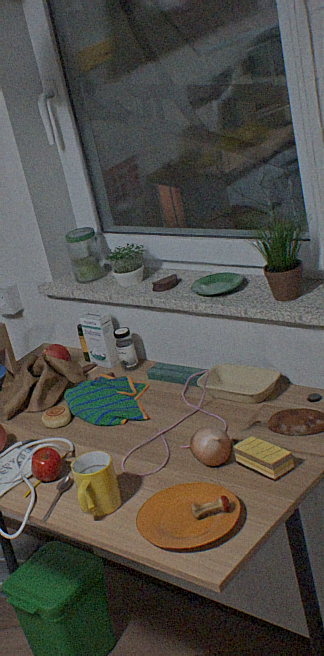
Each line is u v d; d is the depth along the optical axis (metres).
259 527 1.684
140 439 2.049
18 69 2.369
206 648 2.517
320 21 1.710
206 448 1.854
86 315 2.398
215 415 2.055
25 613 2.495
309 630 1.872
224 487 1.814
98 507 1.824
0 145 2.429
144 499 1.845
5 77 2.342
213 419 2.051
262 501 1.748
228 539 1.676
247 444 1.855
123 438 2.071
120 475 1.942
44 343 2.654
